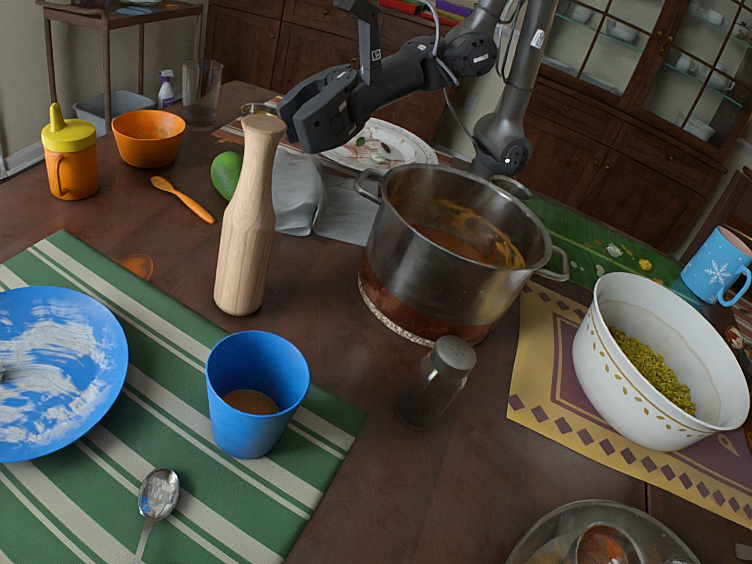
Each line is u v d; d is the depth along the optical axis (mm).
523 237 485
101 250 512
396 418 398
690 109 1600
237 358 349
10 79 1727
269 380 363
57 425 338
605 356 395
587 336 433
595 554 298
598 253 697
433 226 579
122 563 271
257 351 349
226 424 306
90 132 540
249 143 349
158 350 416
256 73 2599
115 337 398
